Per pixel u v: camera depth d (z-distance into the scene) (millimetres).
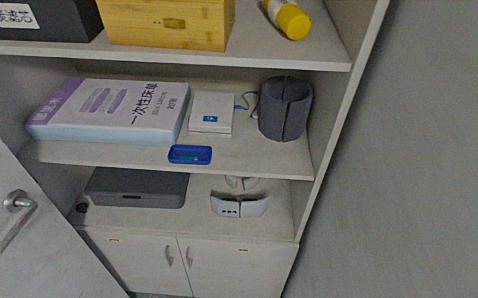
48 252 712
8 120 684
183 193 949
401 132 375
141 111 749
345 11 518
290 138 753
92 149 727
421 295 312
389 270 383
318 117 673
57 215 727
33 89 756
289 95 791
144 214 940
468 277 249
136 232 902
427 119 321
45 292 719
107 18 463
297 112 691
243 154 722
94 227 913
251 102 888
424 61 334
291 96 790
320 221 745
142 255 1011
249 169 685
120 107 760
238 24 573
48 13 463
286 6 514
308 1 686
